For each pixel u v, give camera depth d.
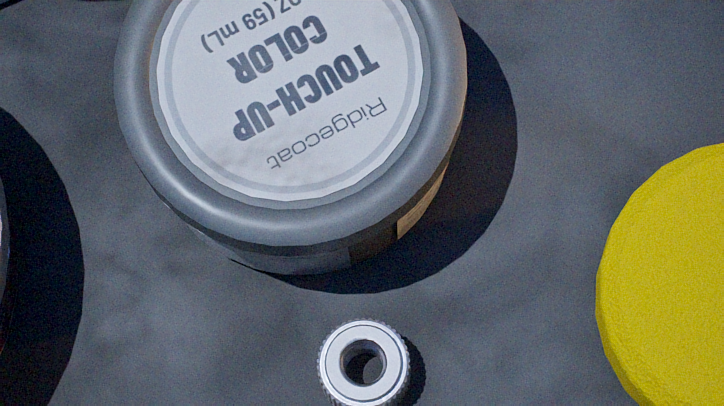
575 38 0.544
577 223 0.532
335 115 0.486
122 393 0.524
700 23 0.544
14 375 0.526
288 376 0.524
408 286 0.529
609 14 0.546
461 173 0.536
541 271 0.529
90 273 0.532
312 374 0.524
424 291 0.528
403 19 0.492
